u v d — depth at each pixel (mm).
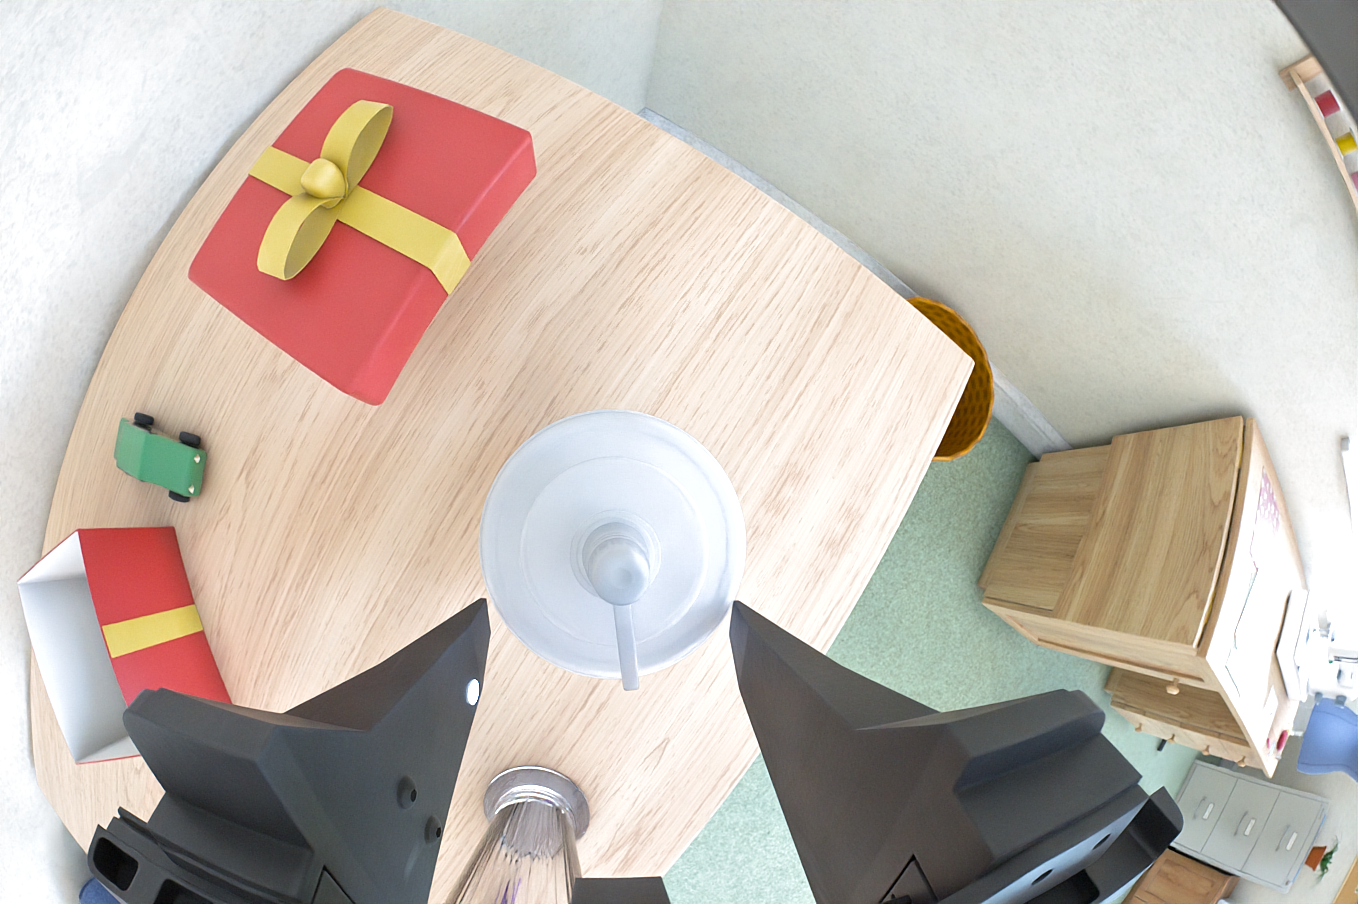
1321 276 305
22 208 86
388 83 186
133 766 195
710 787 283
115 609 154
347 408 266
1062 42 413
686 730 284
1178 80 322
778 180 1068
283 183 173
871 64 658
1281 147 248
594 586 71
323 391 263
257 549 247
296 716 56
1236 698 539
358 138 180
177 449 218
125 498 223
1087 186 587
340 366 176
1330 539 537
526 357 287
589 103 307
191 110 202
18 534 162
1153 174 473
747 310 312
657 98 1012
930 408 329
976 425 1027
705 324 307
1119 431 994
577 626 102
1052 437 1203
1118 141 479
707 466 121
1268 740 588
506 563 112
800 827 82
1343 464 407
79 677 152
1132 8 290
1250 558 557
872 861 60
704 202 314
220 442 246
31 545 183
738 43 759
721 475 122
